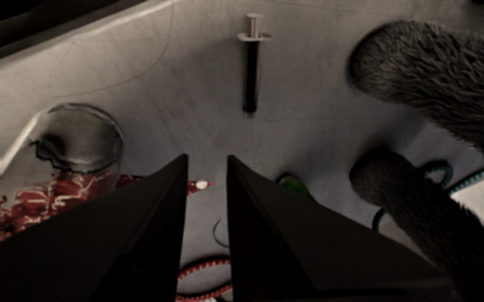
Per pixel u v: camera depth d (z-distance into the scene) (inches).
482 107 6.05
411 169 12.12
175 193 2.84
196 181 11.12
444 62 6.88
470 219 9.80
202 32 7.61
